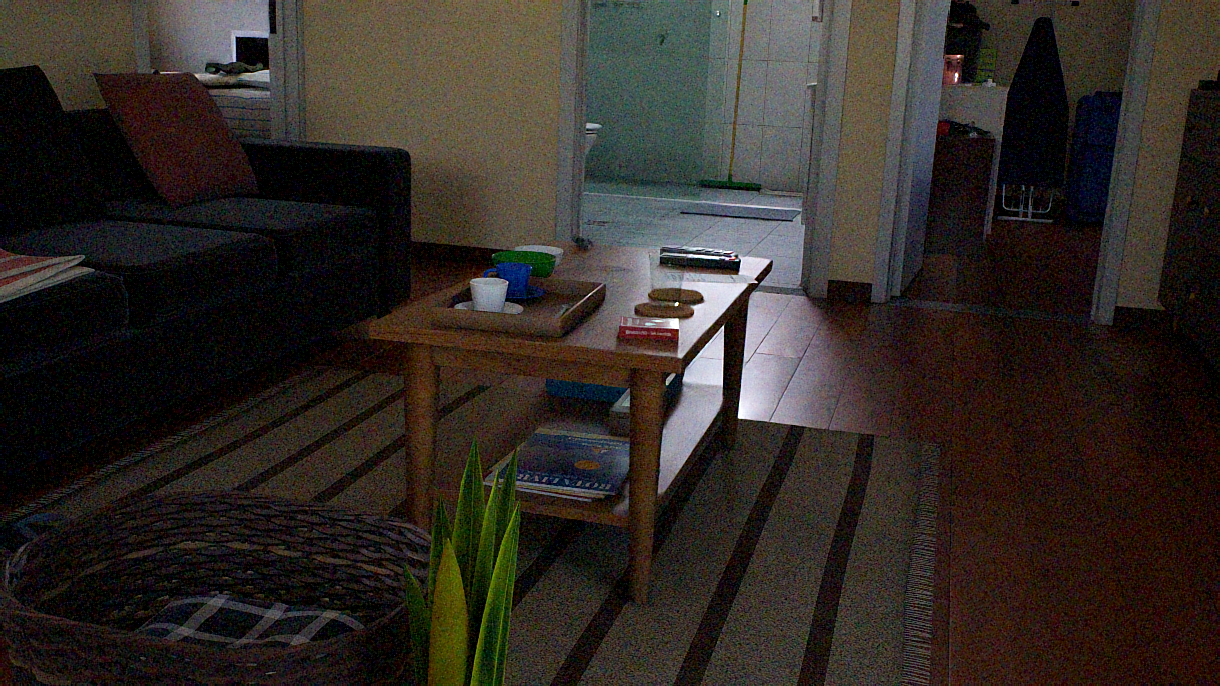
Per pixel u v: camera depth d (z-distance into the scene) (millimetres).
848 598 1898
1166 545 2175
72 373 2205
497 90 4428
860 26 4010
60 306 2140
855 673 1668
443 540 1121
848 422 2825
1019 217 6506
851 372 3272
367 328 3539
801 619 1821
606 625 1777
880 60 4016
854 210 4155
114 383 2323
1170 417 2975
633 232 5574
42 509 2114
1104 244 3999
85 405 2249
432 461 1924
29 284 2098
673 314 1938
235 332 2710
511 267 2026
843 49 4032
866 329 3795
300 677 1115
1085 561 2091
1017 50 6937
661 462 2077
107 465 2352
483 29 4390
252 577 1477
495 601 1052
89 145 3024
